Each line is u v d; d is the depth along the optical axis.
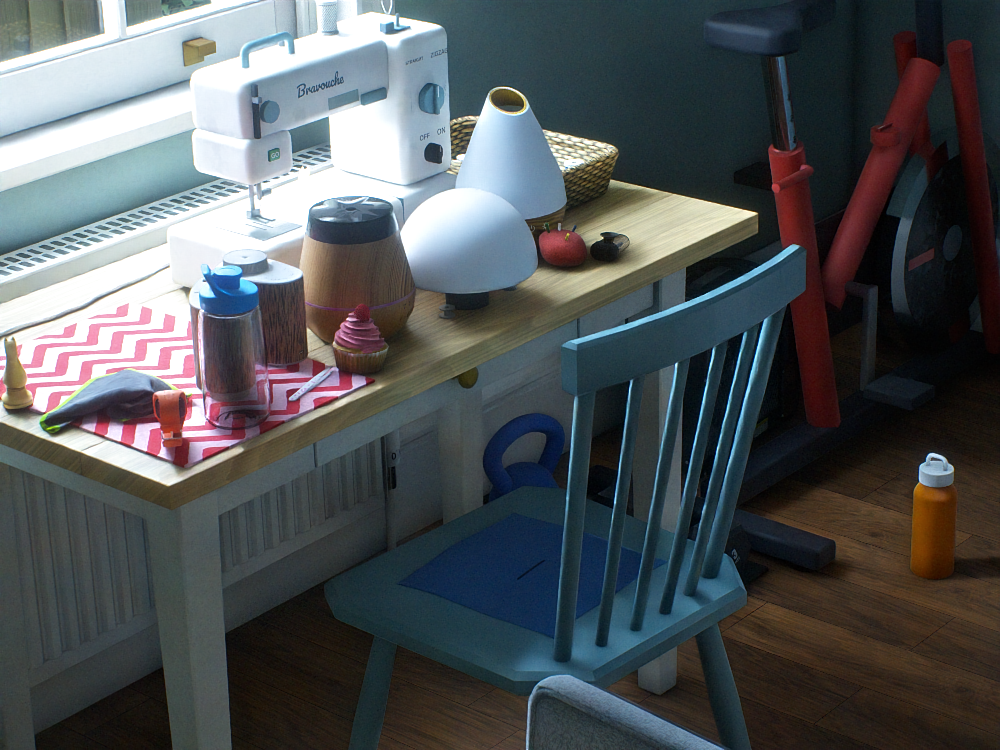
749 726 3.489
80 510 3.355
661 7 4.335
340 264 2.853
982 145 4.362
